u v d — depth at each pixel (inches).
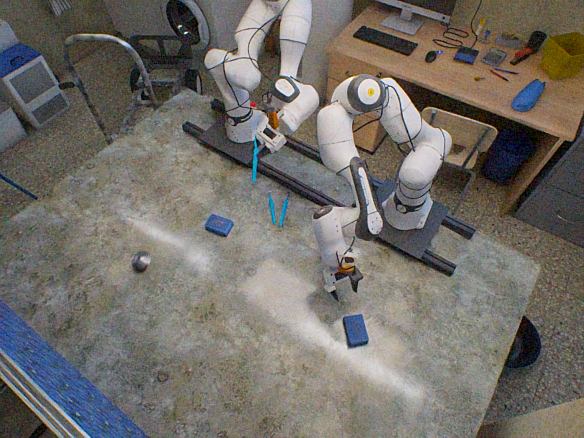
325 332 53.50
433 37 92.15
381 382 49.92
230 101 64.12
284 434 46.67
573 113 77.50
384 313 54.99
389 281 57.72
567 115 77.18
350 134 45.93
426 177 47.88
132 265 58.09
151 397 48.93
